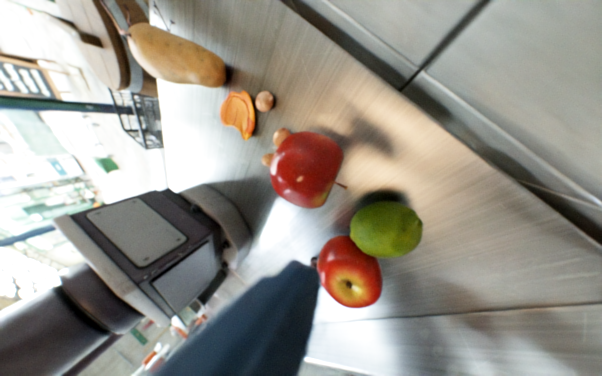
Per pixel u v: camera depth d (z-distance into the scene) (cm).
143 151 247.7
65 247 790.3
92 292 16.4
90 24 45.9
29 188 637.0
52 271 811.8
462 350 15.1
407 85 13.0
